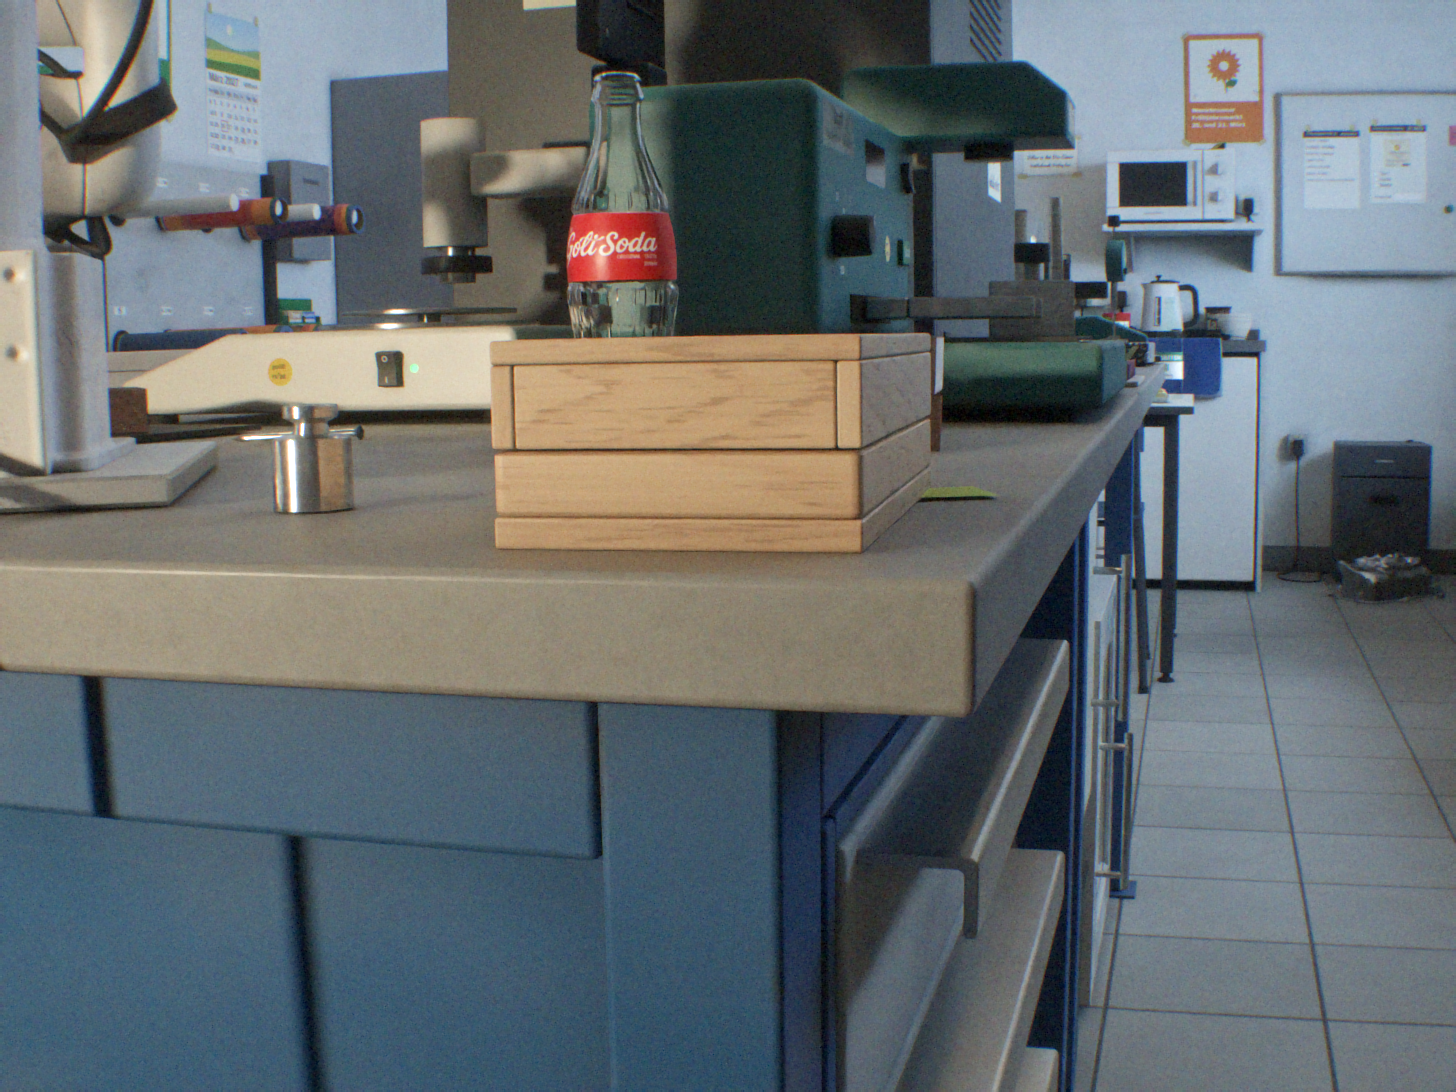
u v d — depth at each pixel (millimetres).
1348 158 6114
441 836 414
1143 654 4293
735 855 394
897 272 1205
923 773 548
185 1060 504
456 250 1375
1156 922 2618
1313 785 3380
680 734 393
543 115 1546
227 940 493
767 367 390
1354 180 6120
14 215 579
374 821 419
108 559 406
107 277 4194
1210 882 2801
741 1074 402
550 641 374
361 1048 485
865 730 488
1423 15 5977
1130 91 6312
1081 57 6341
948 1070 556
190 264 4560
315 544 428
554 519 406
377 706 414
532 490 406
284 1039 492
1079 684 1507
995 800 514
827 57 1469
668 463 398
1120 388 1147
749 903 395
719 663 364
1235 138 6229
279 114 5034
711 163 963
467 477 629
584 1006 464
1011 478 585
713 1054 403
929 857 461
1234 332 6055
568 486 404
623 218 765
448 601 380
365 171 5337
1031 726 613
